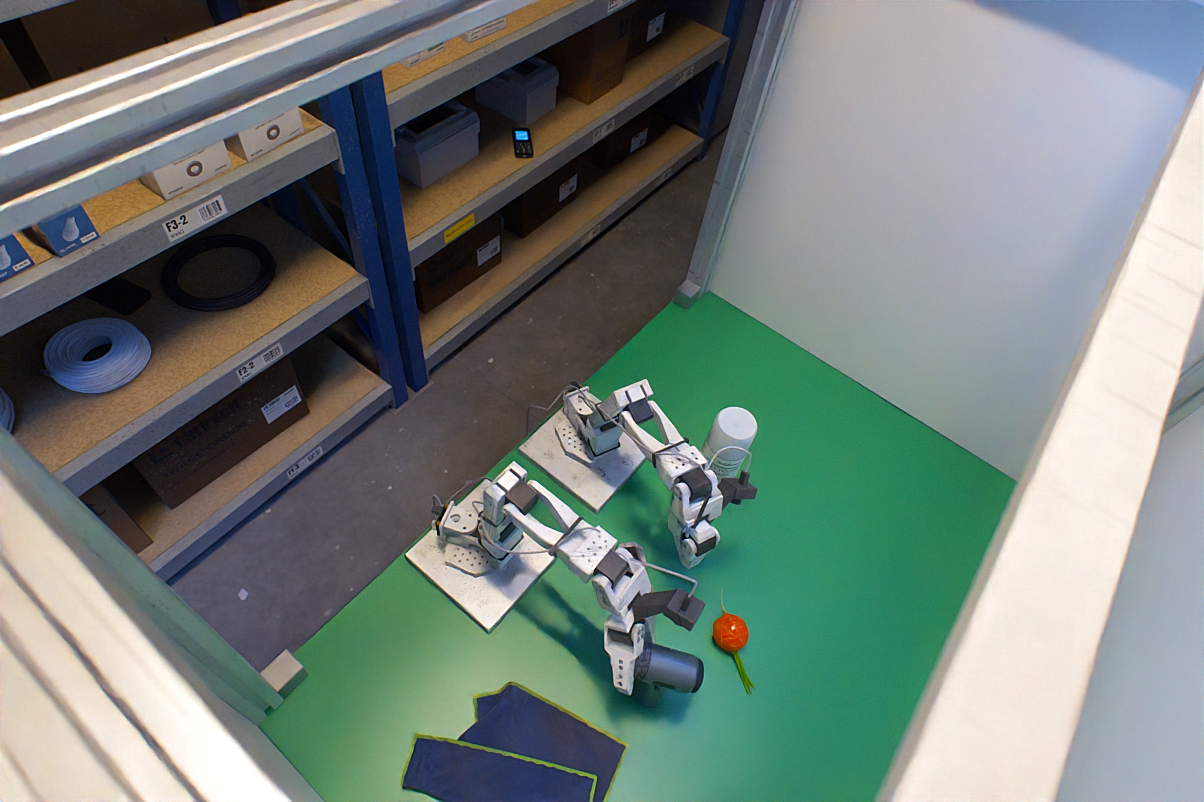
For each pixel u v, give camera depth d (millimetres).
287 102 423
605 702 941
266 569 1766
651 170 2758
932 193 1030
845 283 1221
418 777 855
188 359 1466
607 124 2192
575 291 2478
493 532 885
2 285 1033
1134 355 301
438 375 2189
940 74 929
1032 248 987
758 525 1128
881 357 1266
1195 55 759
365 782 855
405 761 873
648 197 2845
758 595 1056
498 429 2095
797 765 921
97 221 1131
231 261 1645
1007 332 1085
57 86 353
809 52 1022
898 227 1096
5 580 217
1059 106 866
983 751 196
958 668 209
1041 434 284
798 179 1158
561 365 2269
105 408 1375
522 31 1655
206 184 1214
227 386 1481
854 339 1281
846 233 1161
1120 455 266
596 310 2434
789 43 1033
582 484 1118
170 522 1689
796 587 1071
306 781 844
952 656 216
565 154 2085
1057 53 835
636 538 1090
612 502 1123
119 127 355
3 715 188
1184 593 702
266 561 1778
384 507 1903
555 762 890
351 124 1369
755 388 1300
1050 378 1085
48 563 213
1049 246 971
